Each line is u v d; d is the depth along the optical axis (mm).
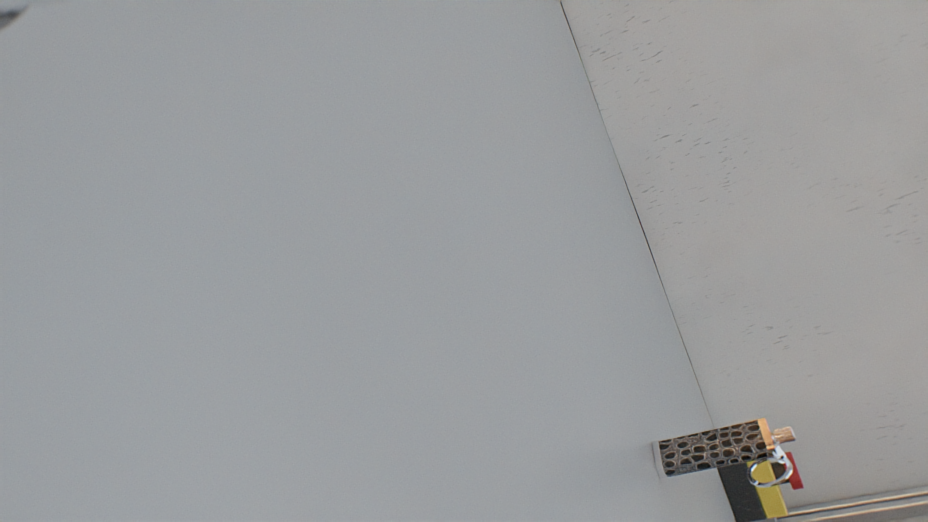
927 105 700
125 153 103
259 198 130
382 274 166
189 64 124
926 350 709
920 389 711
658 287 757
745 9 757
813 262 744
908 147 709
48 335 82
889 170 716
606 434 315
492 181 284
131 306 94
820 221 741
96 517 80
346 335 142
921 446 720
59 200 90
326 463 122
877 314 727
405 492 142
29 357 79
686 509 442
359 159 176
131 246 98
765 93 755
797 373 760
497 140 315
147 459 88
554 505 221
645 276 678
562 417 261
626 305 502
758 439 374
